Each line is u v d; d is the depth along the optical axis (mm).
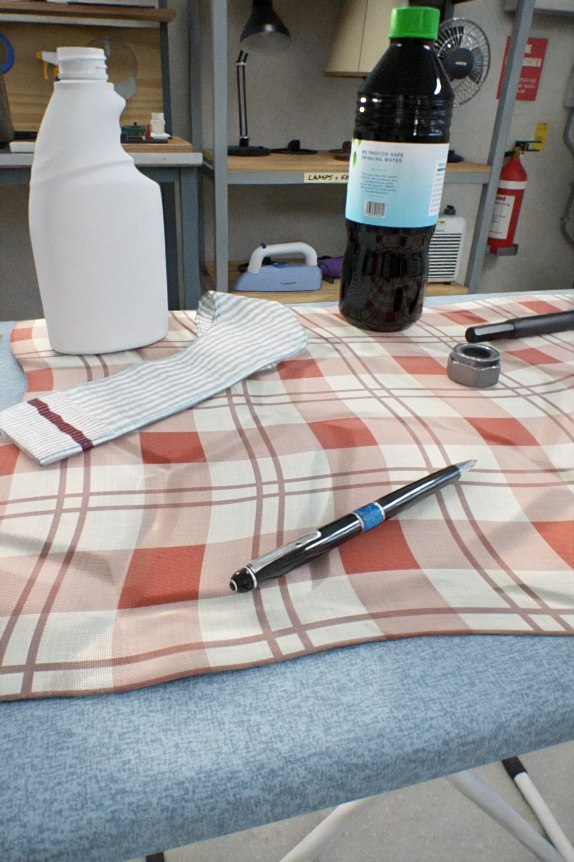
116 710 166
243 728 163
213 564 218
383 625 194
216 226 1616
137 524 237
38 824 141
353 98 1987
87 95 317
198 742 159
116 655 181
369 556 224
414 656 185
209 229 2081
